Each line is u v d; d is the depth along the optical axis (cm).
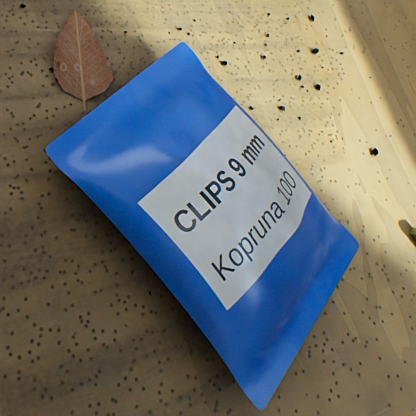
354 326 18.2
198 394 15.1
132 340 15.0
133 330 15.1
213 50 20.9
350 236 17.7
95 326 14.7
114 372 14.4
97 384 14.1
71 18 18.4
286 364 14.8
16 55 17.3
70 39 18.0
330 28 24.4
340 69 23.5
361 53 24.5
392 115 23.6
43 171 16.0
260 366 14.4
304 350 17.0
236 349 14.0
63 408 13.6
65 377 13.9
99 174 14.5
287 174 16.3
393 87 24.4
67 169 14.6
